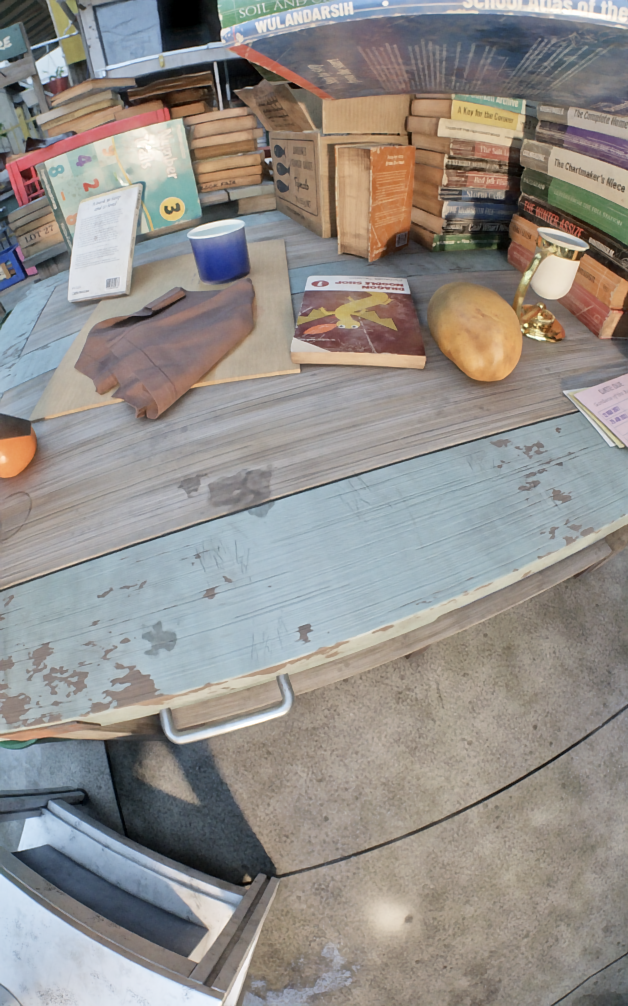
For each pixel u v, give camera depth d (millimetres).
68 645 205
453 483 258
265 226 621
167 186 463
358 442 282
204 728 251
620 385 312
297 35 96
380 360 324
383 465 271
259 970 383
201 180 651
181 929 325
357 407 304
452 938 405
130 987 159
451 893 460
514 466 265
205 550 239
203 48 819
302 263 487
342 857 531
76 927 192
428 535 237
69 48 878
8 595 224
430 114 343
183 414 312
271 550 237
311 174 475
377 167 366
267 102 397
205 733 249
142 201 468
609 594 752
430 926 426
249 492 262
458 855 502
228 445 288
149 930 296
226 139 626
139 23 744
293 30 91
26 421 266
